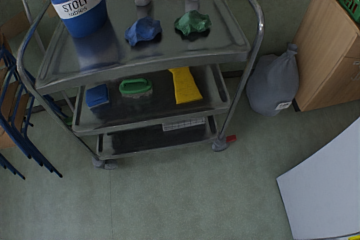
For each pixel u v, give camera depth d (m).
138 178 1.106
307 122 1.314
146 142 0.962
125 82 0.705
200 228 0.977
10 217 0.867
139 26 0.491
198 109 0.726
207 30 0.546
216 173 1.131
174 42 0.515
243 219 0.997
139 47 0.504
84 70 0.453
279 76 1.061
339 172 0.561
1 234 0.766
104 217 0.982
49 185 1.038
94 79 0.465
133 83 0.736
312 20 0.962
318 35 0.941
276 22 1.083
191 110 0.723
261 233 0.952
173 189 1.082
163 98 0.758
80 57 0.490
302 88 1.211
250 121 1.309
